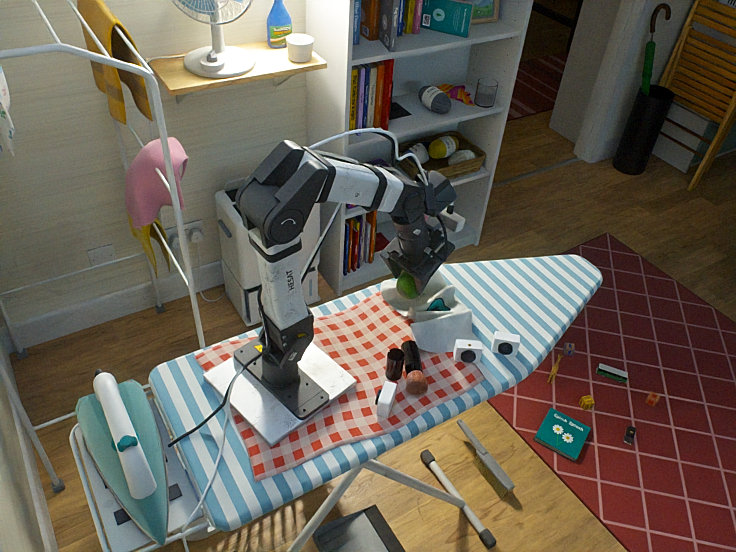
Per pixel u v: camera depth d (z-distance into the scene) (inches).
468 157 101.55
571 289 55.45
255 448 41.00
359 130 37.18
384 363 47.32
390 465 79.85
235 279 91.38
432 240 46.42
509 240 117.23
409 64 94.91
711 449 85.34
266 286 38.28
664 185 136.45
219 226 89.43
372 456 41.80
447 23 85.38
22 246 80.36
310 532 62.10
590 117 135.98
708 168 133.46
